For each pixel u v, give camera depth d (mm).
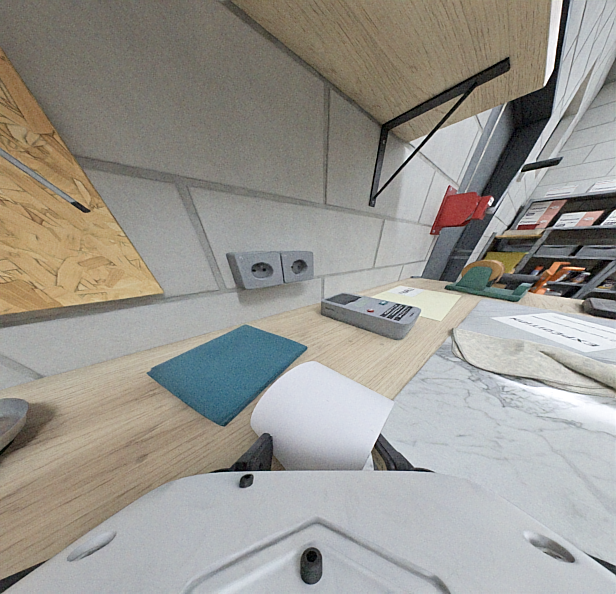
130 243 192
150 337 262
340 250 437
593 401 178
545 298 525
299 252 304
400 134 365
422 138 426
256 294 344
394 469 70
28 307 170
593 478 119
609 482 117
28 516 103
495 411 167
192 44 165
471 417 161
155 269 228
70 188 153
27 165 136
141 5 141
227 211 246
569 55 758
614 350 264
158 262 226
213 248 258
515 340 258
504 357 234
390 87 256
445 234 1282
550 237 2190
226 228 256
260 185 257
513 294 498
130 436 146
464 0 164
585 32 746
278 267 291
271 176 260
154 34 151
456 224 675
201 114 189
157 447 138
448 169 580
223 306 312
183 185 208
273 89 215
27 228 149
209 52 173
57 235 160
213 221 242
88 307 206
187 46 163
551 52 215
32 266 160
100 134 157
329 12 173
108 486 116
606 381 190
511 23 181
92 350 227
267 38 193
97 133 156
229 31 174
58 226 158
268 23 182
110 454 133
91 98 147
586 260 2068
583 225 1805
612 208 1763
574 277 2086
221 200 236
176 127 182
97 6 131
